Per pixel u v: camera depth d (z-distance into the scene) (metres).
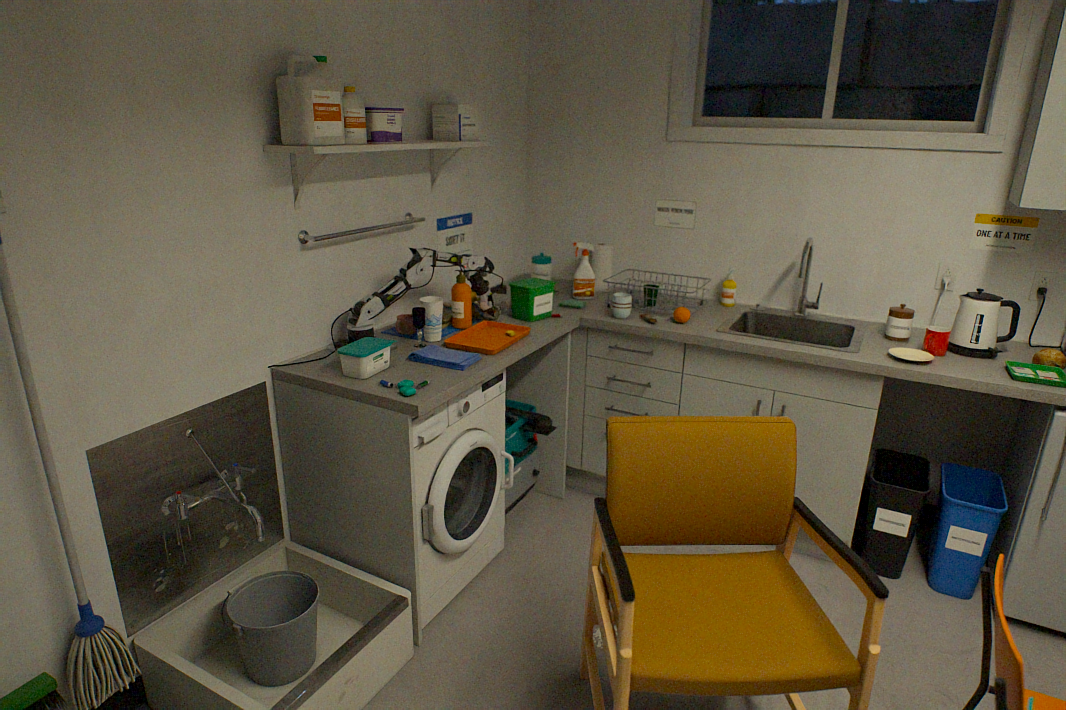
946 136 2.632
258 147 2.100
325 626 2.323
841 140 2.813
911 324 2.661
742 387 2.724
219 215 2.021
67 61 1.589
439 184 2.941
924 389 2.933
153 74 1.774
